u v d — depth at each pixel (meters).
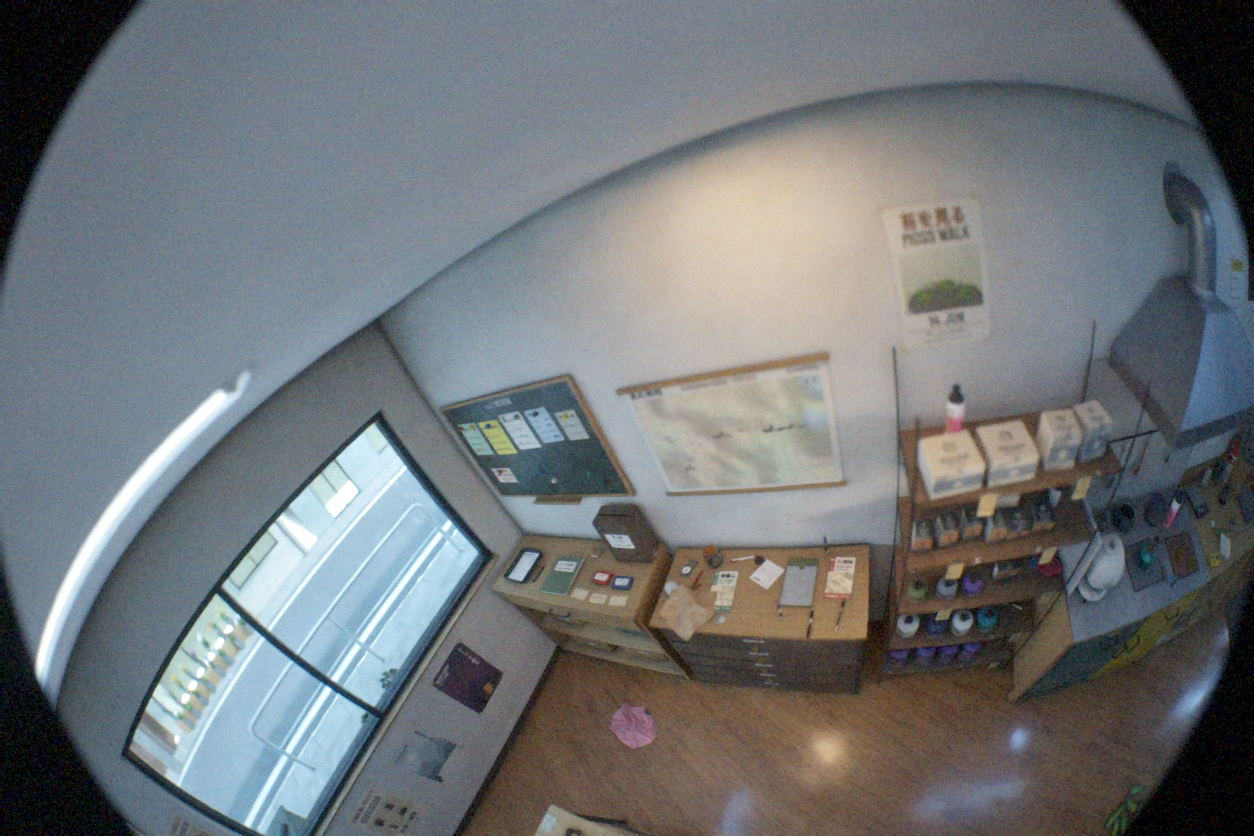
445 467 2.116
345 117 0.116
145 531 0.678
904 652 1.445
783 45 0.244
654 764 1.709
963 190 0.666
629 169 0.994
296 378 1.417
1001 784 0.687
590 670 2.427
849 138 0.730
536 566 2.217
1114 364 0.588
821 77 0.412
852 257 0.919
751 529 1.718
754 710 1.787
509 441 1.943
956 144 0.603
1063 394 0.787
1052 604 0.842
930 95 0.557
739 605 1.557
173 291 0.113
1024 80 0.336
